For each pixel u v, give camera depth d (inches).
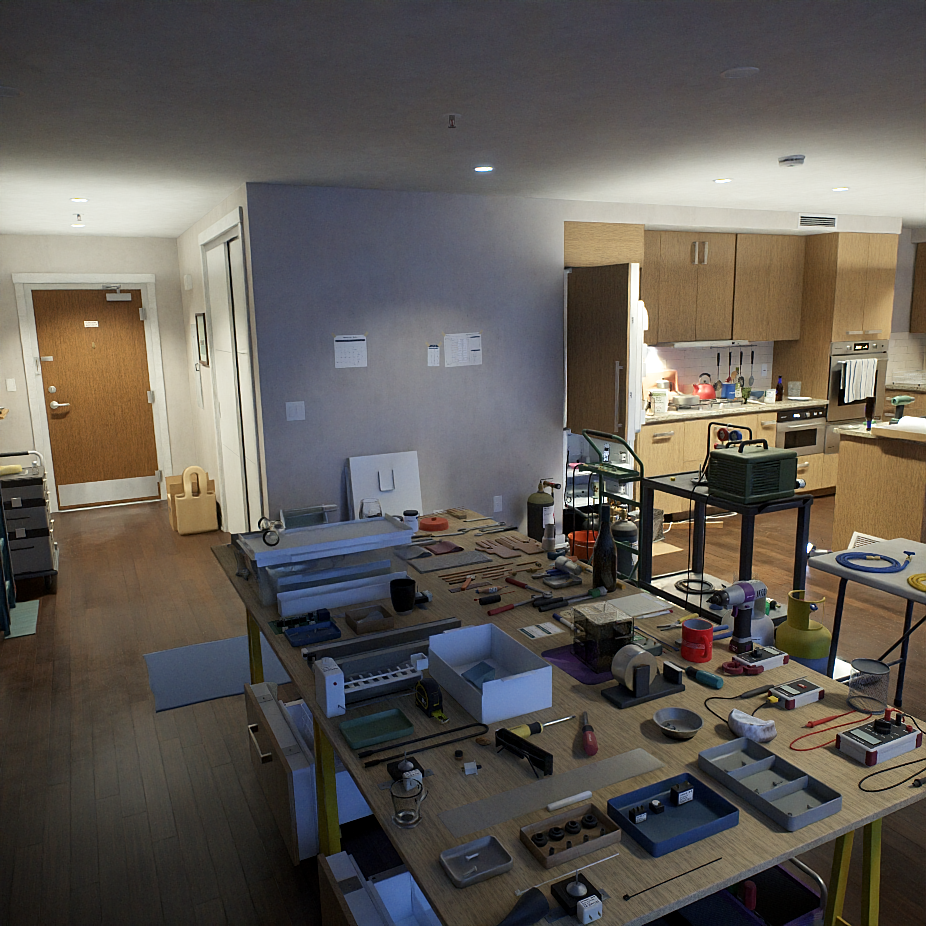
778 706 72.36
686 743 66.52
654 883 50.35
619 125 128.41
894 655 153.18
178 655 160.13
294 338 184.49
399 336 196.10
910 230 313.32
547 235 210.12
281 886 94.47
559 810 57.94
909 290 319.06
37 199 191.70
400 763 62.01
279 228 178.81
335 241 185.01
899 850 98.37
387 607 99.07
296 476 190.25
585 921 46.65
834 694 74.37
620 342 197.44
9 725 133.80
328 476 193.88
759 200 221.56
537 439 219.47
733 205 231.07
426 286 197.11
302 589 99.09
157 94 105.15
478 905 48.80
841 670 143.08
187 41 85.43
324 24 81.34
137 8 76.13
